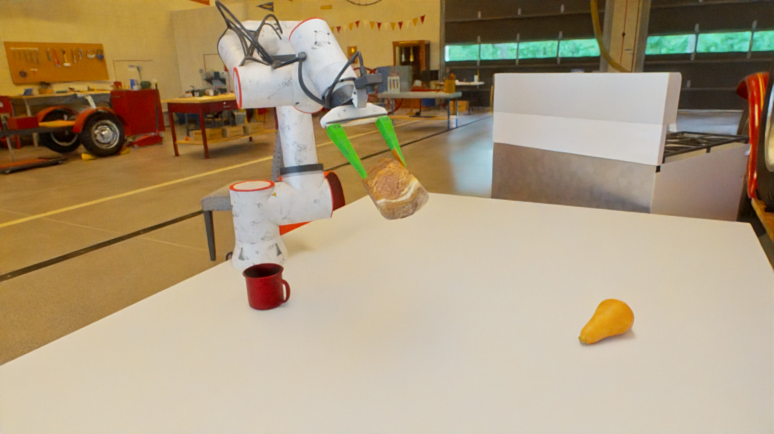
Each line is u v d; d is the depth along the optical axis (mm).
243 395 813
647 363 866
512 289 1163
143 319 1074
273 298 1094
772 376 822
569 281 1196
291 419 755
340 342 961
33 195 5553
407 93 10038
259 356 922
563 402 774
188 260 3512
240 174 6337
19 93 9447
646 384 811
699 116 10966
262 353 932
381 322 1031
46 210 4921
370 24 15311
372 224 1669
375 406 778
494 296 1131
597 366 862
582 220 1646
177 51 12314
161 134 9861
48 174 6703
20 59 9374
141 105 9390
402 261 1348
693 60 11696
